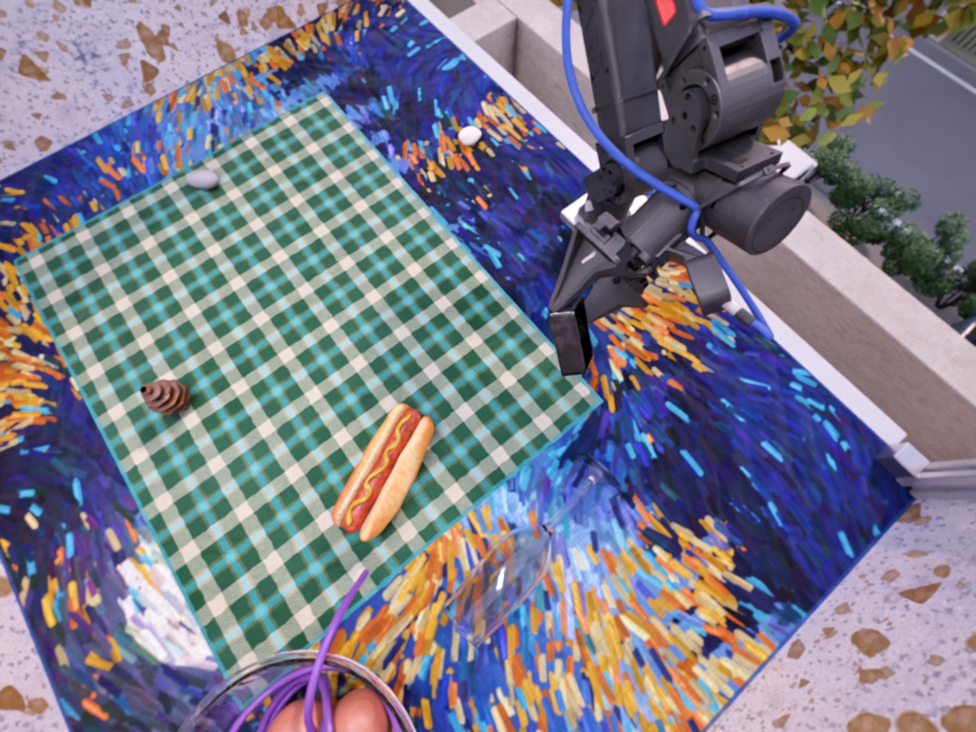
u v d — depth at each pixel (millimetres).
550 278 568
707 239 395
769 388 519
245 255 580
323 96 669
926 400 1197
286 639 438
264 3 663
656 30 339
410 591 452
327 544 466
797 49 4286
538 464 492
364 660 433
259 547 465
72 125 628
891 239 7803
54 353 538
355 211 601
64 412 514
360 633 440
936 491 451
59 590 454
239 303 557
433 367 529
